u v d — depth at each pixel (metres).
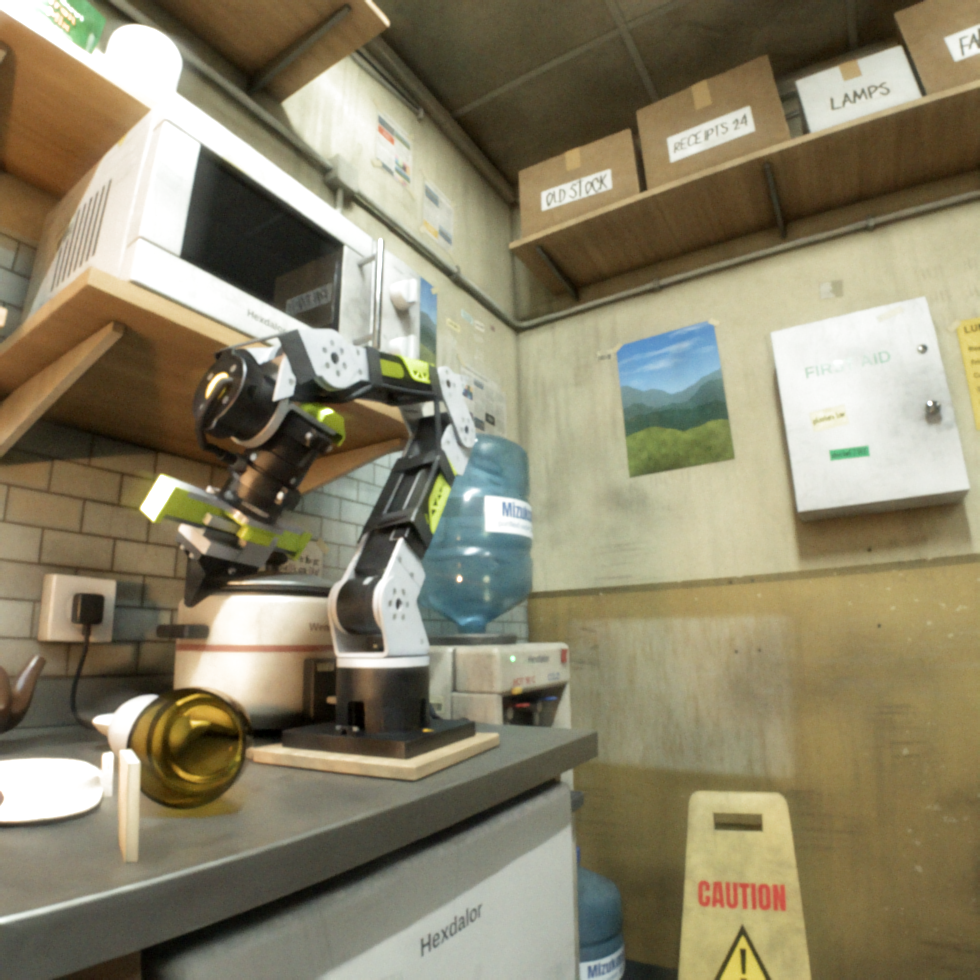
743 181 1.461
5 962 0.196
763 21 1.521
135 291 0.507
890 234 1.461
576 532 1.797
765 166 1.394
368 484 1.302
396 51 1.632
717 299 1.692
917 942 1.141
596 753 0.701
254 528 0.503
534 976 0.552
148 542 0.861
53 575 0.711
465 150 1.897
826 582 1.408
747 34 1.566
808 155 1.363
